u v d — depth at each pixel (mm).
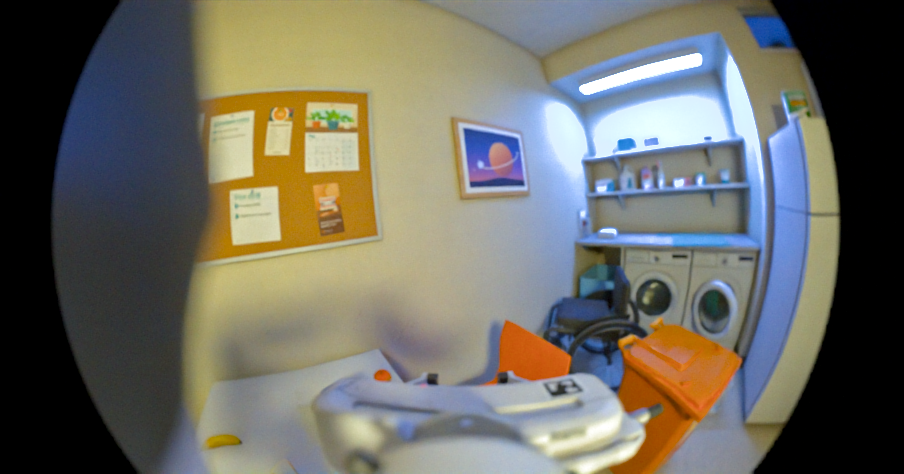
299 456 316
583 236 2052
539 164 1614
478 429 87
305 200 780
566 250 1840
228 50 520
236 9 474
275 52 657
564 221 1816
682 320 1159
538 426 85
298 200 765
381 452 79
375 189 934
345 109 853
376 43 920
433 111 1110
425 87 1082
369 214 925
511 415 104
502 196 1367
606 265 2090
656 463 283
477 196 1239
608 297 1411
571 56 1516
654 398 430
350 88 854
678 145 1228
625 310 1028
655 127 1546
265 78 654
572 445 71
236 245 626
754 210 636
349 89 852
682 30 640
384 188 974
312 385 631
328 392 114
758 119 380
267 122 676
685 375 369
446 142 1153
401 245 1018
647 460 325
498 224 1355
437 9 1120
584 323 1199
